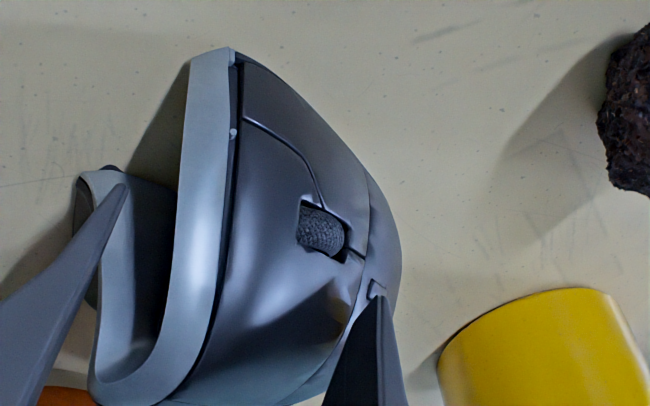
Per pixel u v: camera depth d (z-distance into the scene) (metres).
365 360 0.161
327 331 0.172
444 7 0.166
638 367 0.245
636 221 0.242
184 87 0.172
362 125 0.190
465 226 0.227
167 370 0.146
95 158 0.183
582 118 0.200
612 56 0.182
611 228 0.242
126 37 0.159
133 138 0.180
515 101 0.192
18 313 0.123
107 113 0.173
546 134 0.203
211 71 0.159
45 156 0.180
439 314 0.262
